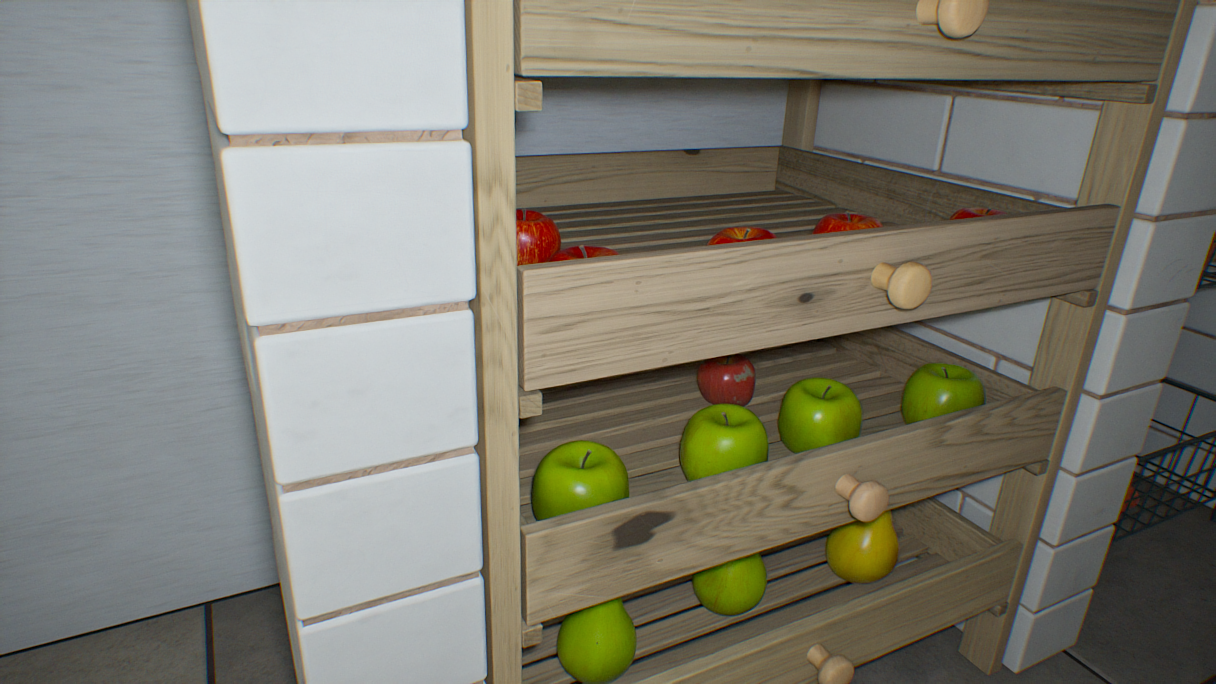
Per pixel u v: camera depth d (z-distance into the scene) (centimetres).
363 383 36.6
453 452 40.6
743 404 76.1
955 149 78.5
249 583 89.3
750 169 95.3
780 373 84.8
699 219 81.0
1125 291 65.6
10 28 62.5
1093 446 71.4
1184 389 109.1
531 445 68.3
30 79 64.2
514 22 36.0
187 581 85.8
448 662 45.1
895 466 60.6
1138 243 64.2
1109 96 60.7
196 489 82.6
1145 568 99.3
